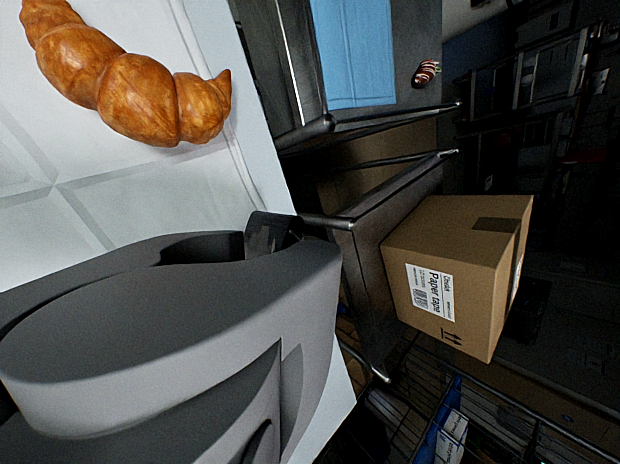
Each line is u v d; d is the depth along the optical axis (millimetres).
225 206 236
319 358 87
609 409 2155
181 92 161
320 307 75
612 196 3484
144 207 192
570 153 2273
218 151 222
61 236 163
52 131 152
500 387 2991
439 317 435
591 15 2916
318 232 1116
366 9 313
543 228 3882
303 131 283
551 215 3700
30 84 143
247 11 304
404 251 399
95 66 130
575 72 1709
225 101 193
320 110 294
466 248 344
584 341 2726
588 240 3918
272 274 65
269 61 312
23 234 152
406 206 491
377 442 2369
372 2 318
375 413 2553
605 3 2807
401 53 383
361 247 409
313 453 429
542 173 3567
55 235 161
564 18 2876
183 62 191
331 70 289
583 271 2907
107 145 170
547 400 2557
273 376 51
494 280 302
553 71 3019
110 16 159
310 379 82
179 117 165
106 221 178
